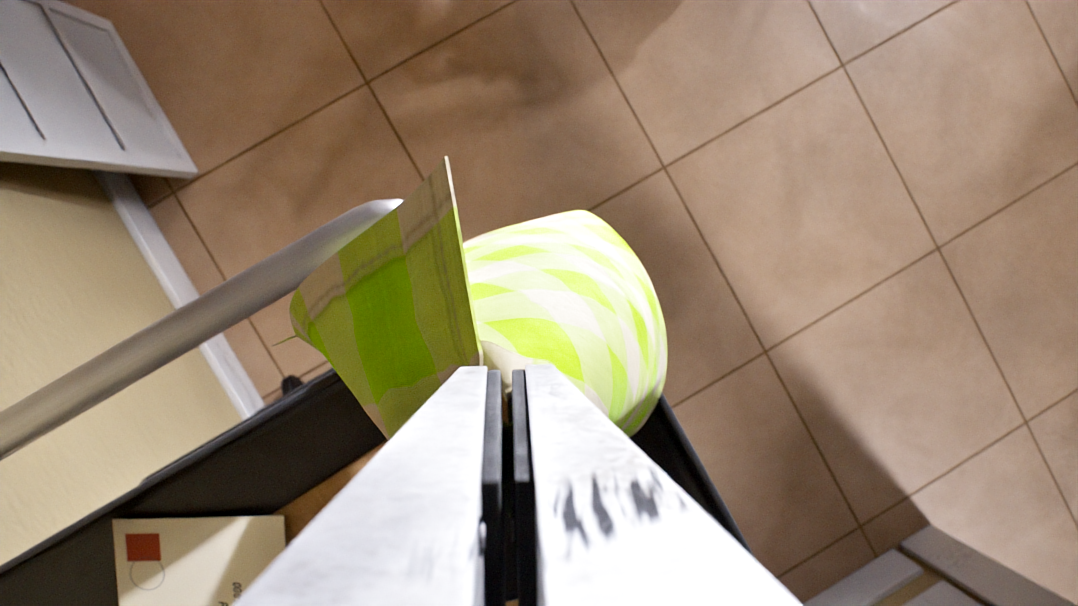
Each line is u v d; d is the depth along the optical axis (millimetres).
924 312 1299
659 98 1248
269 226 1210
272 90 1201
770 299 1277
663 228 1258
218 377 1126
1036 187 1305
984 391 1314
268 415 358
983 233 1301
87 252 953
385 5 1209
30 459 646
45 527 619
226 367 1150
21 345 721
